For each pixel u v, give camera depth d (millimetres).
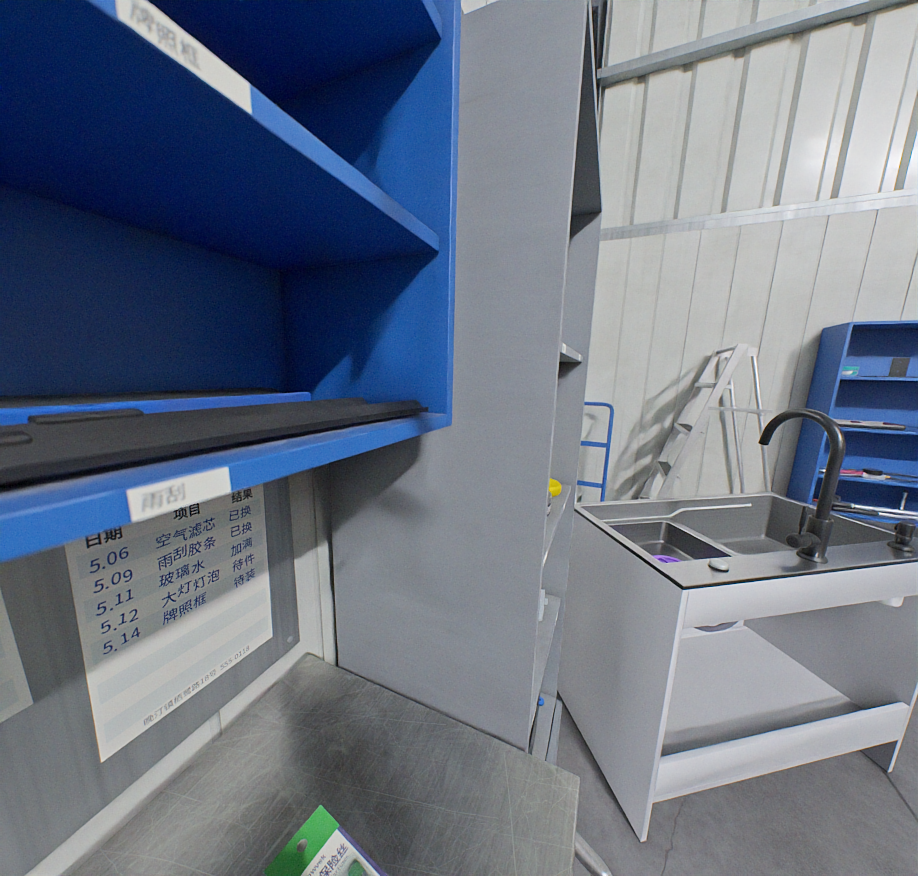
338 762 406
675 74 2088
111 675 340
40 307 258
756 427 2152
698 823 1061
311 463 207
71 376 276
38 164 211
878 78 1776
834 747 1115
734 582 884
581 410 865
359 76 350
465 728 448
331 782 386
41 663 296
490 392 427
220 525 424
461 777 394
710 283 2124
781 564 961
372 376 404
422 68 324
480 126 381
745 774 1049
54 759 309
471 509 465
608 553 1136
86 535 118
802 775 1196
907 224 1767
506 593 465
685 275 2167
